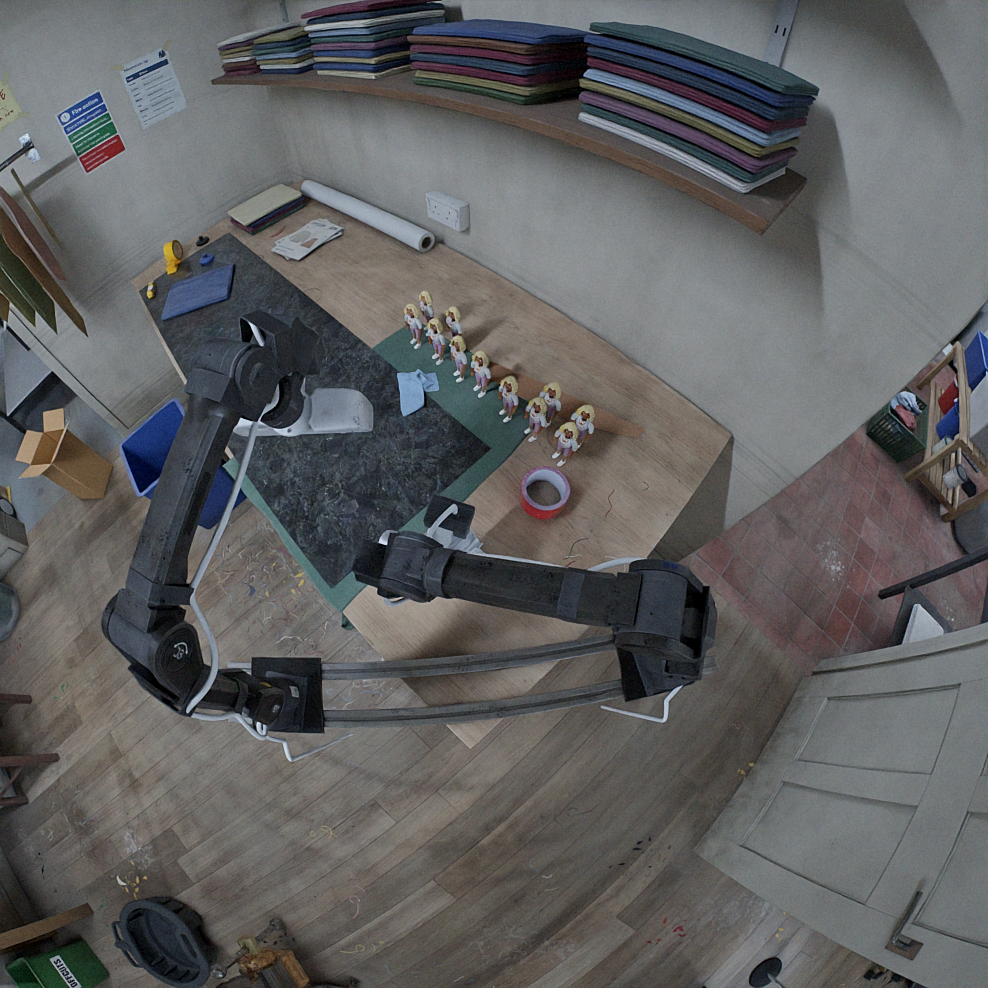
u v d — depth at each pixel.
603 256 0.899
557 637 0.716
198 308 1.192
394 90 0.590
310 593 1.631
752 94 0.283
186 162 1.325
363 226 1.364
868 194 0.386
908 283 0.412
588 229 0.875
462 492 0.860
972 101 0.166
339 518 0.836
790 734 1.140
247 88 1.267
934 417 1.838
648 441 0.908
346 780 1.267
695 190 0.393
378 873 1.078
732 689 1.368
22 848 0.830
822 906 0.430
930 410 1.854
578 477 0.870
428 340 1.067
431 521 0.613
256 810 1.180
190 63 1.019
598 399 0.966
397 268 1.225
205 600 1.604
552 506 0.789
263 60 0.806
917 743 0.583
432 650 0.711
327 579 0.775
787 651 1.414
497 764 1.300
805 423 0.743
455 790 1.253
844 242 0.468
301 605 1.606
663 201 0.689
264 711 0.488
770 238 0.574
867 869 0.422
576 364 1.019
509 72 0.470
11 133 0.687
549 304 1.154
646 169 0.419
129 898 0.858
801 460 0.803
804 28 0.282
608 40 0.351
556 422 0.937
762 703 1.321
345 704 1.415
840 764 0.807
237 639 1.528
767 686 1.353
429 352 1.046
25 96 0.638
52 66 0.639
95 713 1.301
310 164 1.541
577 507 0.838
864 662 1.067
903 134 0.283
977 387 1.377
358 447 0.915
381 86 0.607
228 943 0.834
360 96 1.036
